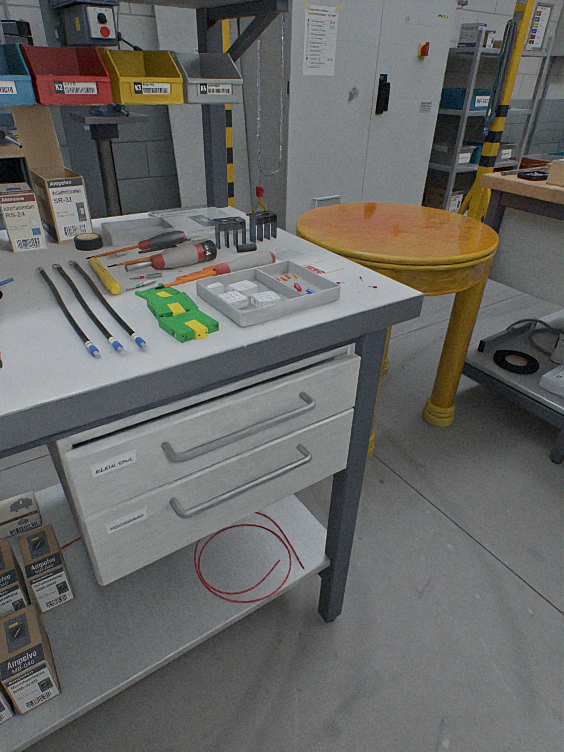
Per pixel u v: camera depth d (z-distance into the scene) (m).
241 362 0.587
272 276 0.760
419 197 3.431
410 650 1.159
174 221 0.987
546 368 1.870
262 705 1.050
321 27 2.457
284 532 1.139
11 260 0.799
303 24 2.400
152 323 0.618
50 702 0.824
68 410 0.486
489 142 3.375
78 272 0.761
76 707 0.818
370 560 1.369
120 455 0.588
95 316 0.615
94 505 0.602
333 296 0.684
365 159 3.005
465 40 3.522
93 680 0.855
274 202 2.930
